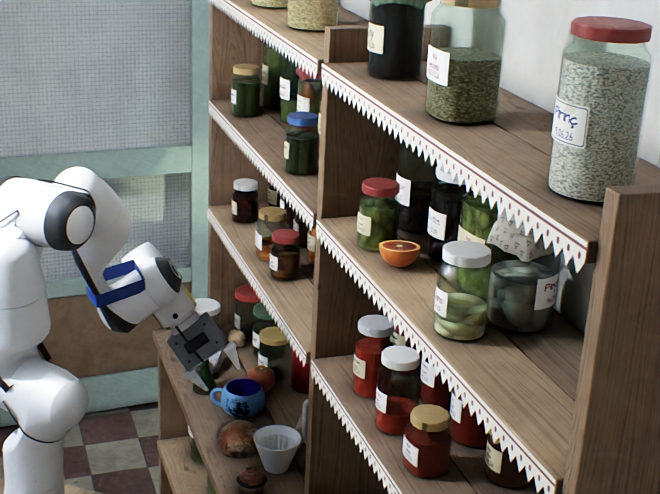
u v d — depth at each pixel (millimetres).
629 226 1110
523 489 1738
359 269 1817
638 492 1252
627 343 1166
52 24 3586
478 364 1499
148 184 3916
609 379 1176
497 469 1728
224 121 2675
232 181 2926
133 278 2209
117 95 3931
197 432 2536
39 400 1902
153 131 4023
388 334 1947
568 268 1652
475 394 1426
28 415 1920
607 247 1120
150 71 3773
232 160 2905
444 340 1564
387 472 1768
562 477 1246
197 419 2591
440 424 1722
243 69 2630
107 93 3916
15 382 1935
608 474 1226
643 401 1204
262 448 2348
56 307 3936
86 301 3974
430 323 1616
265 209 2578
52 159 3728
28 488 2003
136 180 4069
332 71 1864
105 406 4146
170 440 3135
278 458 2355
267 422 2593
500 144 1471
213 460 2429
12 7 3517
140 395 4190
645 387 1197
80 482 3722
